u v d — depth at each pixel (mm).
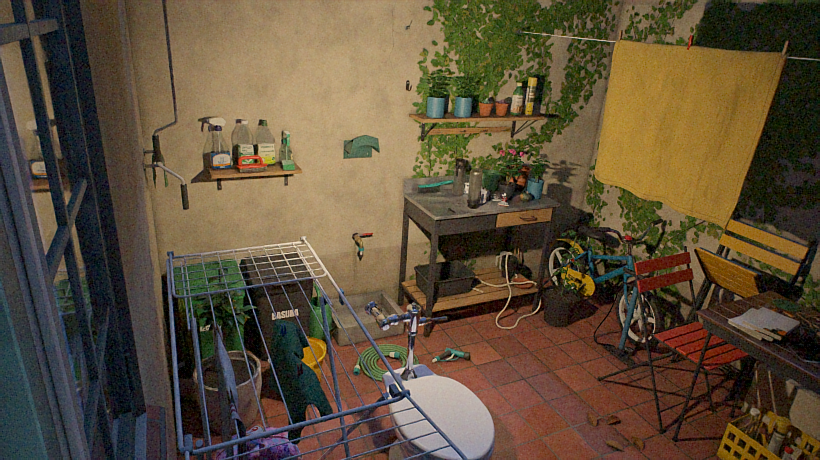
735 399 2688
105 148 942
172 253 1968
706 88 2092
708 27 2952
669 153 2318
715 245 3058
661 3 3208
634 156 2466
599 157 2678
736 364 3018
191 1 2423
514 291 3466
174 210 2737
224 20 2510
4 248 332
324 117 2896
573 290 3348
